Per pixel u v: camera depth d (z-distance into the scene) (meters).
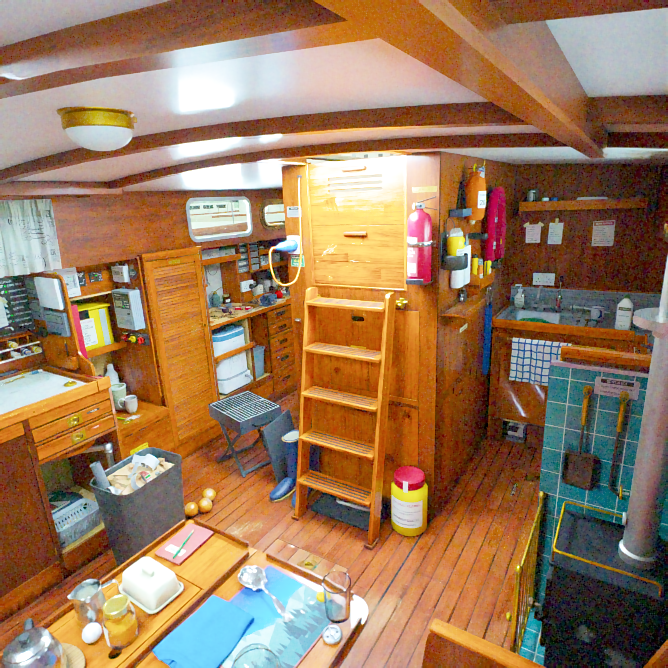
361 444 2.477
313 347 2.522
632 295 3.191
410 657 1.840
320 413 2.861
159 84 0.718
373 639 1.922
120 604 1.114
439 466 2.606
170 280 3.097
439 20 0.223
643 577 1.046
